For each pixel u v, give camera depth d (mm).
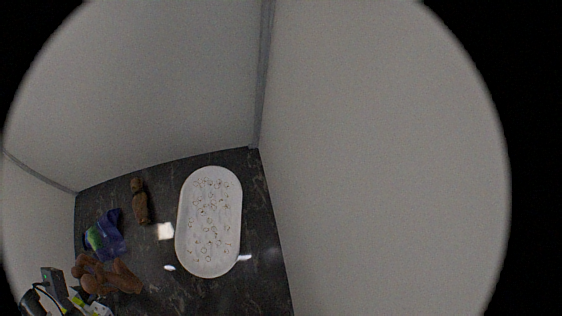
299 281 380
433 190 55
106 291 204
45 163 254
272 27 193
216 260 524
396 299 81
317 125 184
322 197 213
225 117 470
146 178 604
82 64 112
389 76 61
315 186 229
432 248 55
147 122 389
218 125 499
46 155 232
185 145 557
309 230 279
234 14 165
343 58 95
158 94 313
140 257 515
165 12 118
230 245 525
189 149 588
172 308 469
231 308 485
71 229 493
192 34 191
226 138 579
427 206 61
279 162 394
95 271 214
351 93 108
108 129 340
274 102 324
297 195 313
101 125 311
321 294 247
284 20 146
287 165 338
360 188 132
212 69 293
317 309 267
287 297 501
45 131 161
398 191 87
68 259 412
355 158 131
